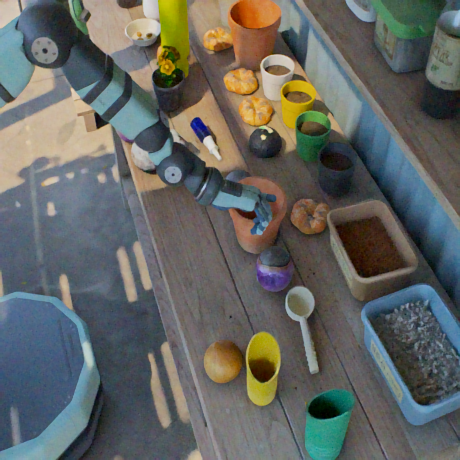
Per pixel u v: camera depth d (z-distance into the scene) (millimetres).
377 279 1195
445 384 1096
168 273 1315
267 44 1703
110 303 2275
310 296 1238
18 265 2387
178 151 1095
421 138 935
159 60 1580
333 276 1308
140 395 2047
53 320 1927
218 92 1699
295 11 1773
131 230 2494
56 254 2420
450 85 914
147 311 2252
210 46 1810
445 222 1275
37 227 2507
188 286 1294
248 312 1253
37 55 932
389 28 988
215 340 1213
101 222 2522
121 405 2025
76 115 2944
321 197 1450
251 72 1707
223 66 1773
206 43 1810
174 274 1314
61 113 2954
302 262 1331
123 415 2003
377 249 1294
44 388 1784
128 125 1042
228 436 1092
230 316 1243
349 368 1173
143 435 1961
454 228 1225
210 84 1722
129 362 2123
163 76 1579
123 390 2059
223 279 1305
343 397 1023
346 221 1333
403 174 1372
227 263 1334
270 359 1113
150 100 1065
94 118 2834
